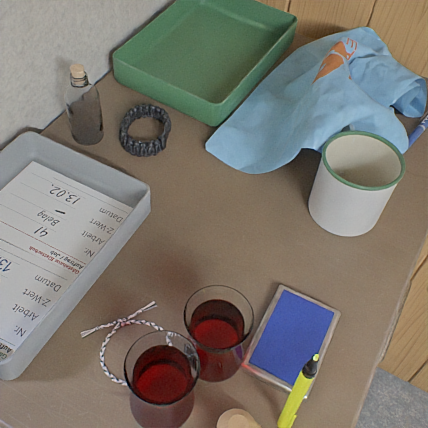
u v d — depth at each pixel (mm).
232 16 861
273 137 694
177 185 648
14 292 539
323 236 614
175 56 793
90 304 544
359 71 701
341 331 543
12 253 566
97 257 534
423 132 730
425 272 1204
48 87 678
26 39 611
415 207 649
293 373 500
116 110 722
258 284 570
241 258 589
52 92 689
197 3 870
